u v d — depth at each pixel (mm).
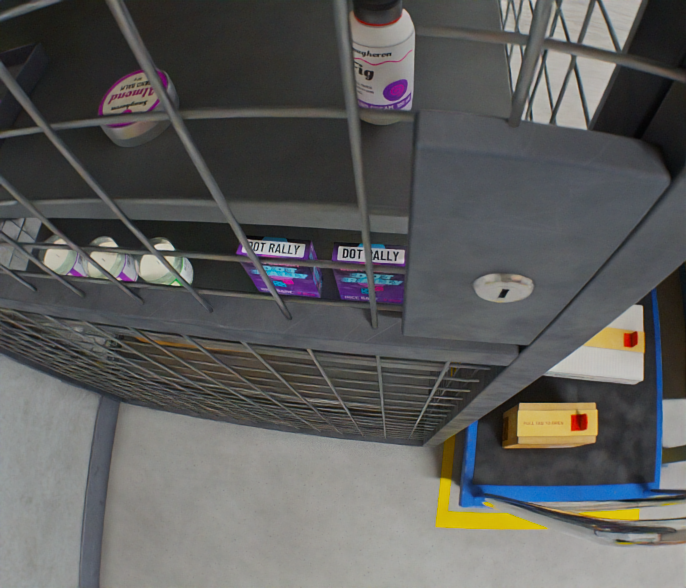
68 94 372
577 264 158
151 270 676
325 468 1136
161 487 1137
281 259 220
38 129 134
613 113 146
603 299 183
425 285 192
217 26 382
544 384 1003
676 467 1045
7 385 781
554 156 110
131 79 334
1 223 744
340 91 339
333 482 1122
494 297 187
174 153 331
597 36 710
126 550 1075
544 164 111
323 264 218
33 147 353
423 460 1126
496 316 216
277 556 1062
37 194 332
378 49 258
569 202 124
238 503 1115
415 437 1019
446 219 143
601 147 110
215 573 1050
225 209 172
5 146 360
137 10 410
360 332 285
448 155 114
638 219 125
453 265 172
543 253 154
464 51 348
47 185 334
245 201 174
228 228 765
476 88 333
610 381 982
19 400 817
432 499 1090
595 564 983
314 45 360
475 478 945
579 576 978
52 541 877
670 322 1189
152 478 1146
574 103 886
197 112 127
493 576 1005
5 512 732
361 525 1080
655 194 112
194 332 312
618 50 167
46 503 877
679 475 1036
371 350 297
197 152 141
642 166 107
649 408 957
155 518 1107
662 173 106
